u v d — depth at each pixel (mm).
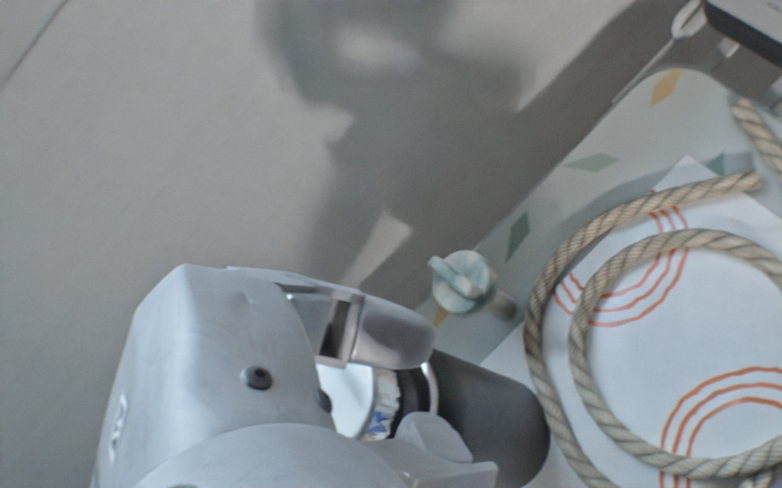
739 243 390
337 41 454
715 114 434
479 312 415
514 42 539
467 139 585
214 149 459
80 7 358
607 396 417
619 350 421
